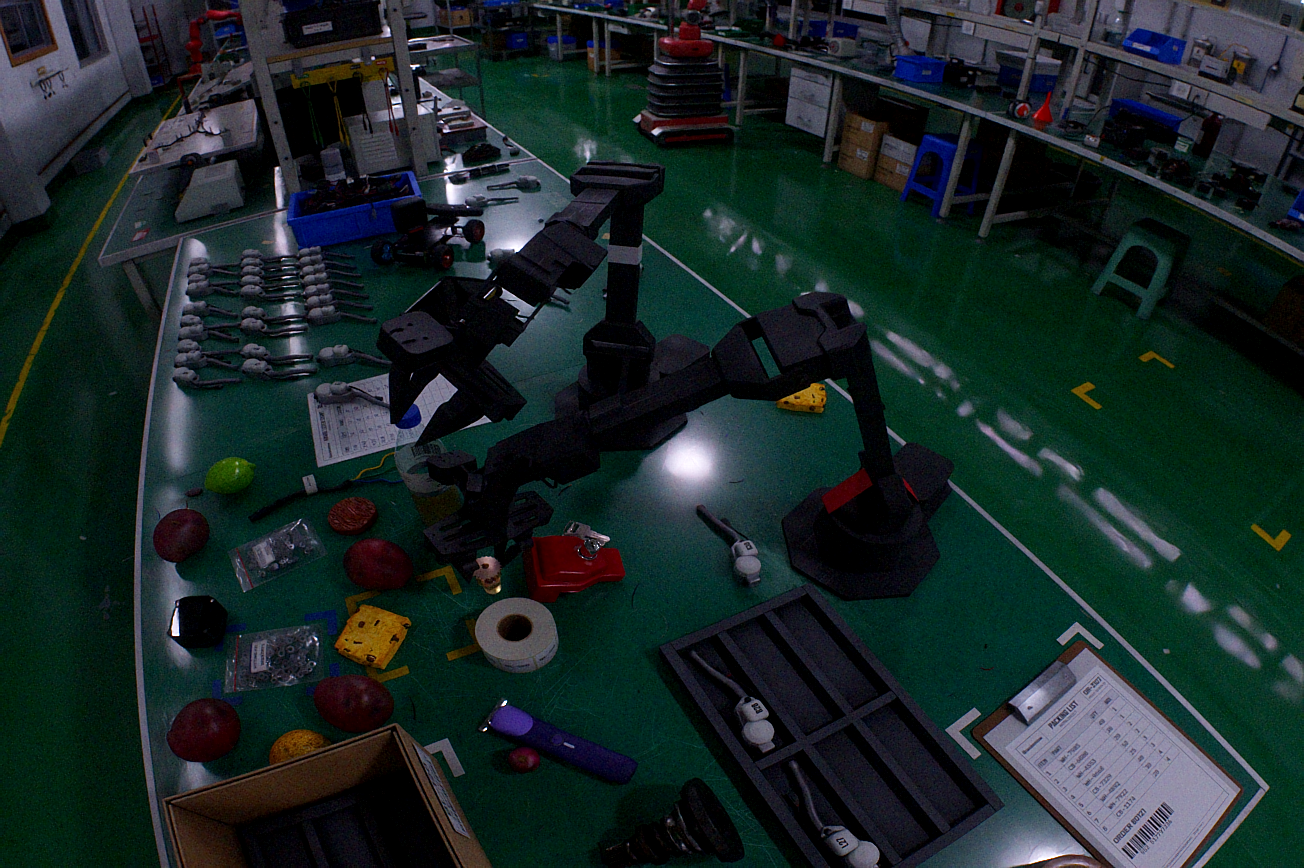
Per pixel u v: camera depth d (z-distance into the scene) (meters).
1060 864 0.472
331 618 0.770
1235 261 3.465
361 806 0.560
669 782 0.618
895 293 2.900
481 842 0.562
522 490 0.950
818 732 0.637
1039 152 3.897
